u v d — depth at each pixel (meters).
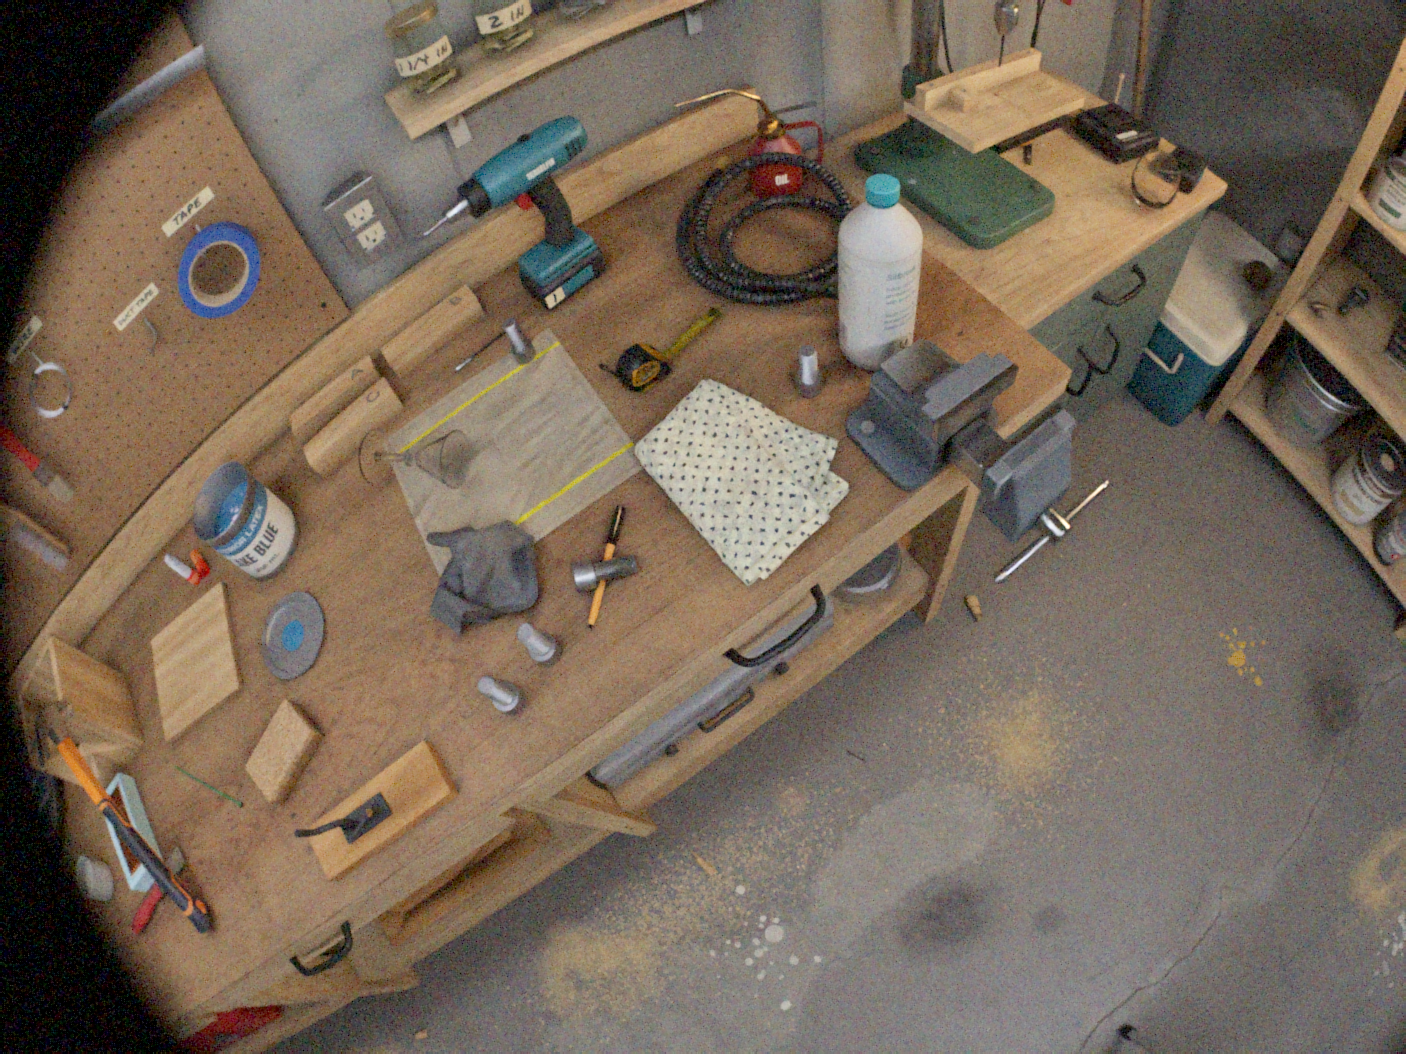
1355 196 1.065
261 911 0.584
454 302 0.900
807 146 1.202
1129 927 1.314
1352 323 1.392
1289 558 1.666
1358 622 1.569
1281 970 1.205
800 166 0.921
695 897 1.407
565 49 0.656
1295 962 1.207
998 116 0.904
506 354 0.899
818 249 0.949
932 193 1.094
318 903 0.595
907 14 1.070
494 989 1.303
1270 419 1.717
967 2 1.116
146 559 0.785
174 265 0.573
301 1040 1.183
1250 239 1.707
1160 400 1.809
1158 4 1.426
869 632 1.436
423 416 0.862
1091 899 1.353
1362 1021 1.084
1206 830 1.391
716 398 0.796
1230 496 1.754
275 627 0.740
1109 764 1.484
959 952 1.328
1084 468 1.809
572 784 1.062
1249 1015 1.167
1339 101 1.227
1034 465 0.645
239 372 0.747
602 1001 1.300
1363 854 1.297
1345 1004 1.121
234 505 0.734
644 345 0.823
